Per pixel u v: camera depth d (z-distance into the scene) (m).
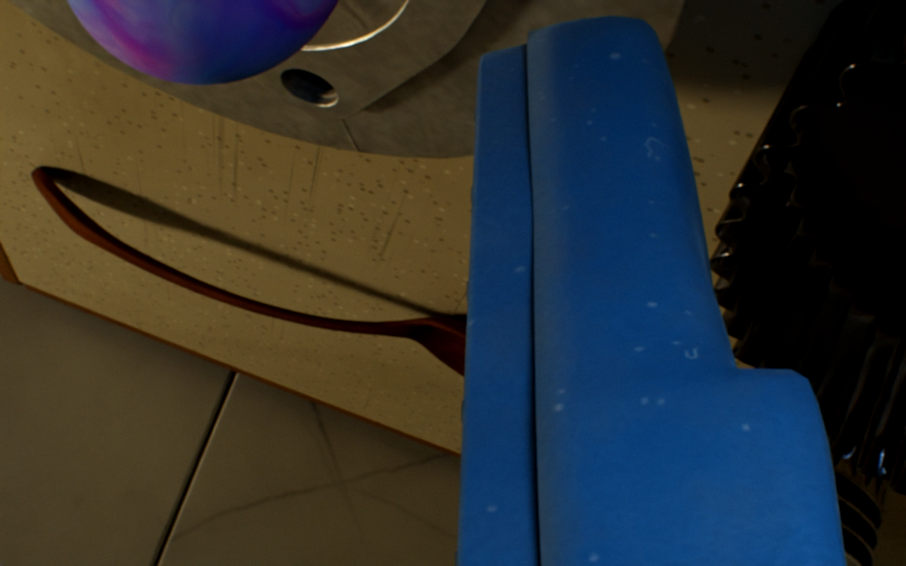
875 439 0.288
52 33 0.286
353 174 0.306
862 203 0.237
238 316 0.453
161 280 0.444
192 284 0.369
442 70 0.184
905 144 0.214
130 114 0.316
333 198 0.324
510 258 0.054
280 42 0.129
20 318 0.535
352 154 0.296
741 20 0.200
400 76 0.183
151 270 0.373
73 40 0.214
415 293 0.369
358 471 0.547
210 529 0.523
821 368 0.269
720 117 0.229
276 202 0.339
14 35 0.294
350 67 0.185
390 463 0.551
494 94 0.066
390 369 0.451
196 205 0.362
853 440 0.281
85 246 0.437
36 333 0.535
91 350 0.538
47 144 0.355
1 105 0.339
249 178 0.330
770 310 0.251
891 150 0.217
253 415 0.545
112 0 0.120
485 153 0.062
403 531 0.542
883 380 0.284
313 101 0.200
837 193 0.237
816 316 0.270
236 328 0.469
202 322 0.477
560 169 0.058
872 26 0.151
